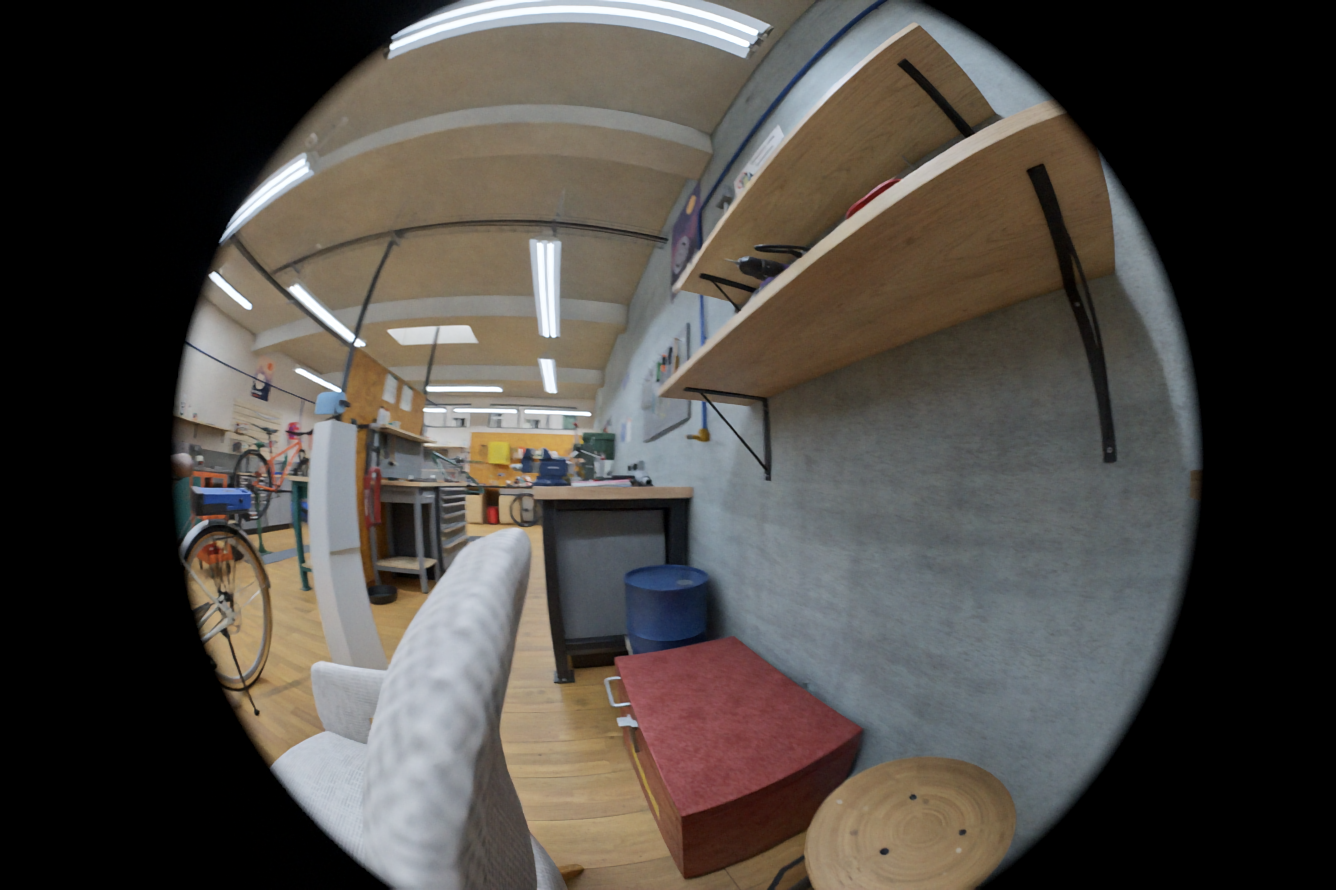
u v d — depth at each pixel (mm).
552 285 2128
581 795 506
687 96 892
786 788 331
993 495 306
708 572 1217
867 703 456
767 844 314
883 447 512
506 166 1200
